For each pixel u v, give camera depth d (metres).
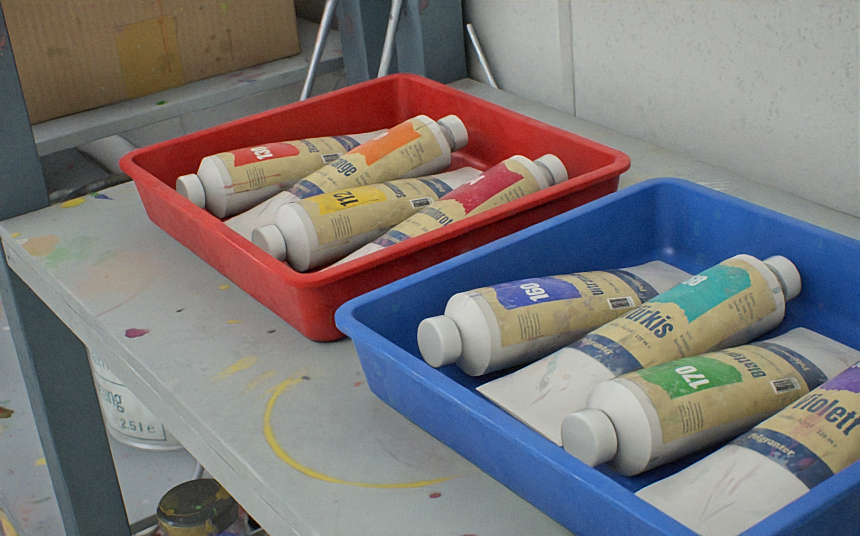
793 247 0.636
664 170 0.824
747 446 0.505
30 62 1.012
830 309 0.626
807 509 0.439
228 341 0.679
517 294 0.601
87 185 1.459
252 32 1.101
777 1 0.757
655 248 0.705
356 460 0.570
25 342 0.899
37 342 0.903
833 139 0.756
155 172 0.825
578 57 0.931
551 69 0.962
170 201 0.744
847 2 0.715
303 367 0.647
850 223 0.730
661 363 0.539
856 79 0.727
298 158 0.819
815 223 0.735
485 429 0.525
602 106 0.926
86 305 0.733
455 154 0.866
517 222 0.699
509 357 0.596
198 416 0.616
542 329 0.600
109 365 0.726
